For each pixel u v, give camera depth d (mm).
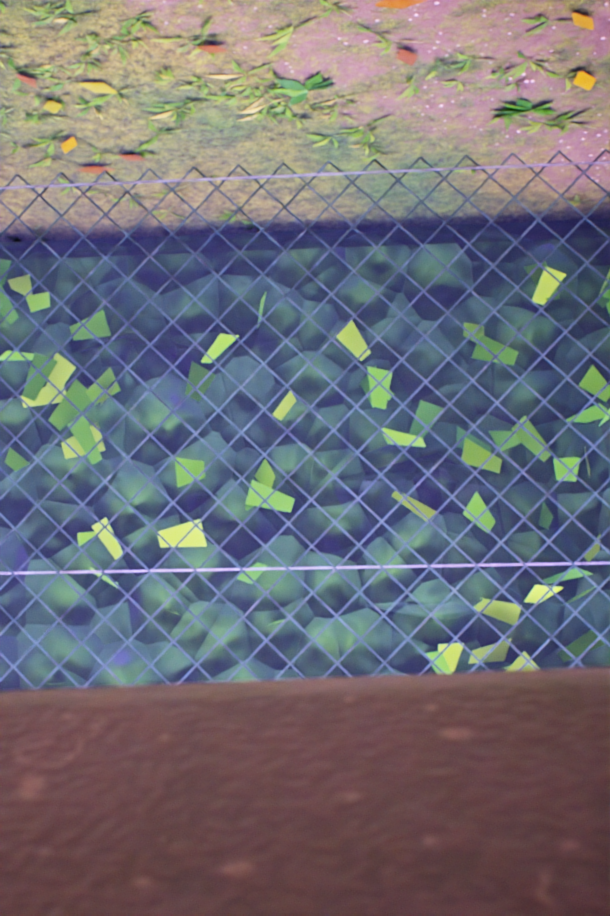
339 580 2559
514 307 2584
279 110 2184
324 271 2624
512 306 2585
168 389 2621
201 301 2640
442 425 2573
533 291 2584
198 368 2594
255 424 2605
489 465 2478
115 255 2667
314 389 2602
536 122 2238
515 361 2573
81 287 2665
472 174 2435
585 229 2612
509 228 2636
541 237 2600
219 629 2570
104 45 1983
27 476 2634
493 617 2526
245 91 2126
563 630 2513
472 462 2467
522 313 2581
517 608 2476
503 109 2188
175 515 2600
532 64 2049
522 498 2545
